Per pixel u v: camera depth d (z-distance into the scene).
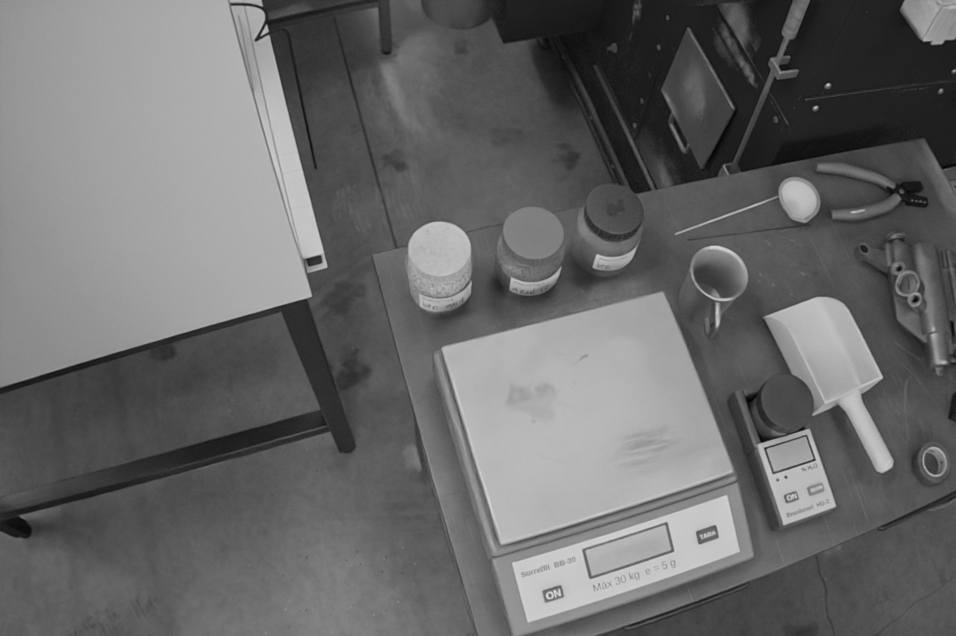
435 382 1.036
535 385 0.941
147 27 0.620
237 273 1.012
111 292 0.950
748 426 0.988
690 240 1.135
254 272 1.024
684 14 1.465
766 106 1.279
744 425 0.996
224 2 0.628
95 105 0.675
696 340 1.073
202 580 1.728
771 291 1.108
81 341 1.025
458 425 0.937
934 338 1.033
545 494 0.891
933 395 1.053
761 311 1.094
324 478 1.838
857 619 1.734
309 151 2.193
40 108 0.649
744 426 0.996
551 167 2.199
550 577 0.888
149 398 1.894
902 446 1.021
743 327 1.084
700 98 1.470
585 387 0.943
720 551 0.914
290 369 1.940
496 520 0.877
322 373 1.415
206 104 0.730
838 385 1.051
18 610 1.661
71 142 0.703
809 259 1.132
